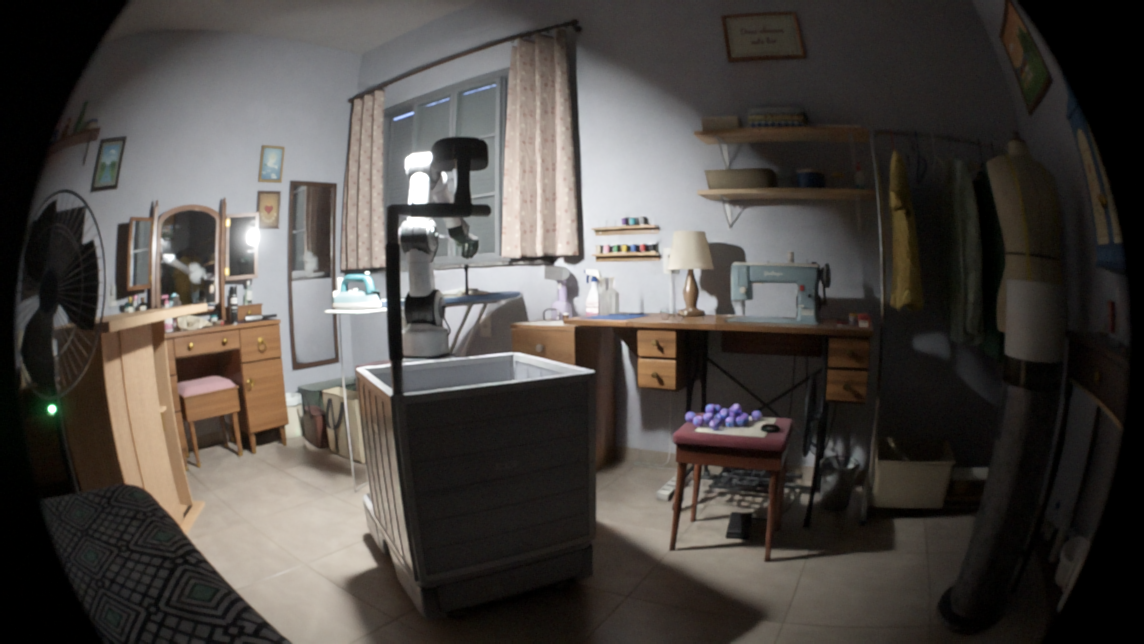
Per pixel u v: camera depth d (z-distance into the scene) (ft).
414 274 5.804
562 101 8.595
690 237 7.436
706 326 6.511
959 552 4.489
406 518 4.121
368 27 10.222
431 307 5.853
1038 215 3.343
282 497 7.083
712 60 7.662
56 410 1.781
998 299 4.130
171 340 7.164
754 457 5.394
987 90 5.193
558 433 4.789
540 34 8.614
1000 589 2.866
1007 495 2.976
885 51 6.128
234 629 1.087
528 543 4.720
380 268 11.942
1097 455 2.388
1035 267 3.539
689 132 8.056
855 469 6.355
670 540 5.930
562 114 8.623
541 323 8.416
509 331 10.181
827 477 6.485
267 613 4.053
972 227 4.655
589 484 5.006
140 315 4.014
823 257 7.268
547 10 9.017
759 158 7.558
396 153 11.873
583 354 8.176
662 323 6.793
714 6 7.451
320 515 6.638
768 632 4.071
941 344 6.412
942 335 6.392
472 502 4.398
